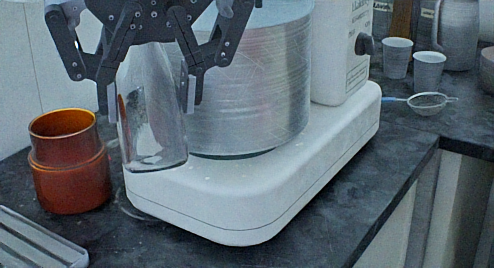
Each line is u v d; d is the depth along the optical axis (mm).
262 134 694
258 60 649
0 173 916
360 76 912
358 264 1180
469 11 1219
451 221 1110
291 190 730
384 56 1236
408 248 1140
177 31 365
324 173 811
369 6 875
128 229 775
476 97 1146
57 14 336
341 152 850
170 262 712
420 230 1106
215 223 703
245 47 637
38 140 753
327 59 841
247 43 635
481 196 1467
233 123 677
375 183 865
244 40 633
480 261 1756
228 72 648
